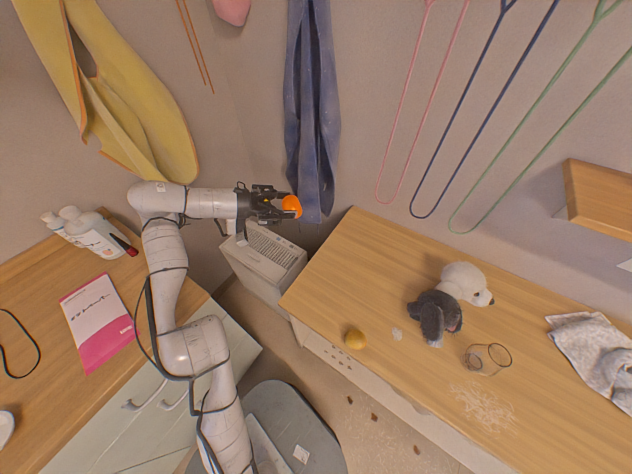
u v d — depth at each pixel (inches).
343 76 23.11
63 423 14.72
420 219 29.88
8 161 18.97
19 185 20.10
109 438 18.90
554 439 17.65
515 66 14.58
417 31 17.58
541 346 22.03
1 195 19.44
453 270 22.22
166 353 14.26
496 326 23.31
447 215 27.16
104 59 19.50
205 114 32.16
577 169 16.33
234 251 39.11
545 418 18.49
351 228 32.12
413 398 19.60
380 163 27.60
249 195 20.28
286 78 23.30
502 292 25.71
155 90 22.59
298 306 24.90
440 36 17.03
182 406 27.26
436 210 27.56
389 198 30.47
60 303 19.77
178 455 32.53
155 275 15.87
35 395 15.70
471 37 16.14
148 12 22.36
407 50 18.74
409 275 27.24
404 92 19.13
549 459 16.92
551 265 23.98
